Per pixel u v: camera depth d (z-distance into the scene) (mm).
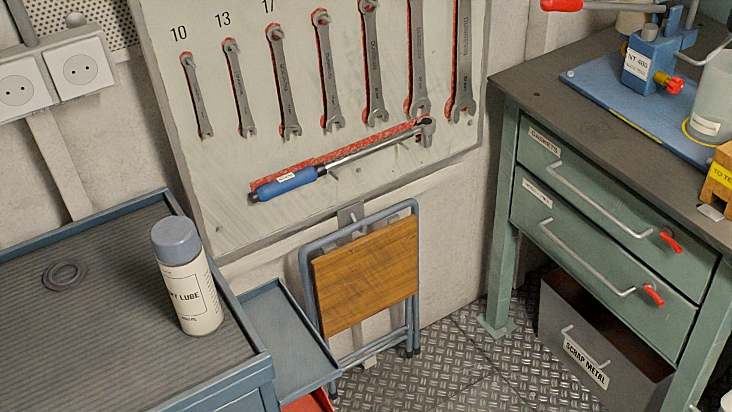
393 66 1422
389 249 1689
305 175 1418
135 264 1214
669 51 1464
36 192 1288
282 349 1224
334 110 1377
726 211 1251
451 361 2140
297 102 1348
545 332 2117
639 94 1523
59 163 1202
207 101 1244
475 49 1515
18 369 1066
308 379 1177
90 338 1102
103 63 1096
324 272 1612
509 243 1957
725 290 1305
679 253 1348
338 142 1461
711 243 1291
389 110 1485
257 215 1459
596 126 1472
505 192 1835
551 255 1772
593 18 1822
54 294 1173
